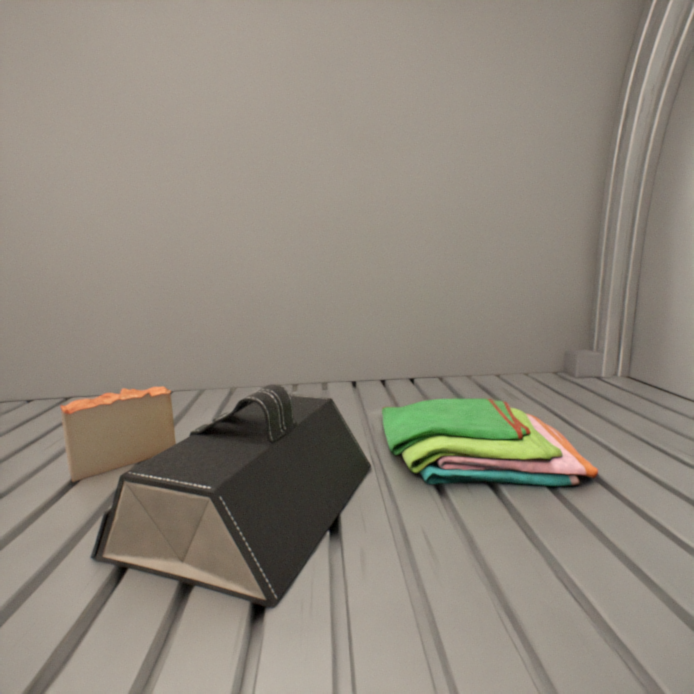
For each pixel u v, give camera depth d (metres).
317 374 0.682
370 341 0.679
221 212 0.623
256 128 0.606
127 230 0.618
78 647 0.249
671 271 0.601
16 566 0.313
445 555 0.296
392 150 0.627
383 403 0.585
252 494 0.280
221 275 0.640
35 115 0.586
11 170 0.595
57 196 0.603
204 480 0.271
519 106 0.631
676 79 0.605
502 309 0.687
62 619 0.266
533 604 0.258
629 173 0.622
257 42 0.588
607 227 0.660
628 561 0.300
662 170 0.617
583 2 0.615
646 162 0.622
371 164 0.628
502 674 0.221
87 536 0.332
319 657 0.228
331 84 0.604
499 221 0.659
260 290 0.649
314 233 0.640
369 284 0.661
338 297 0.661
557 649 0.234
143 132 0.596
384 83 0.609
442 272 0.667
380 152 0.626
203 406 0.595
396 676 0.218
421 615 0.265
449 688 0.222
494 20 0.608
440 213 0.650
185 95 0.592
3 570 0.312
